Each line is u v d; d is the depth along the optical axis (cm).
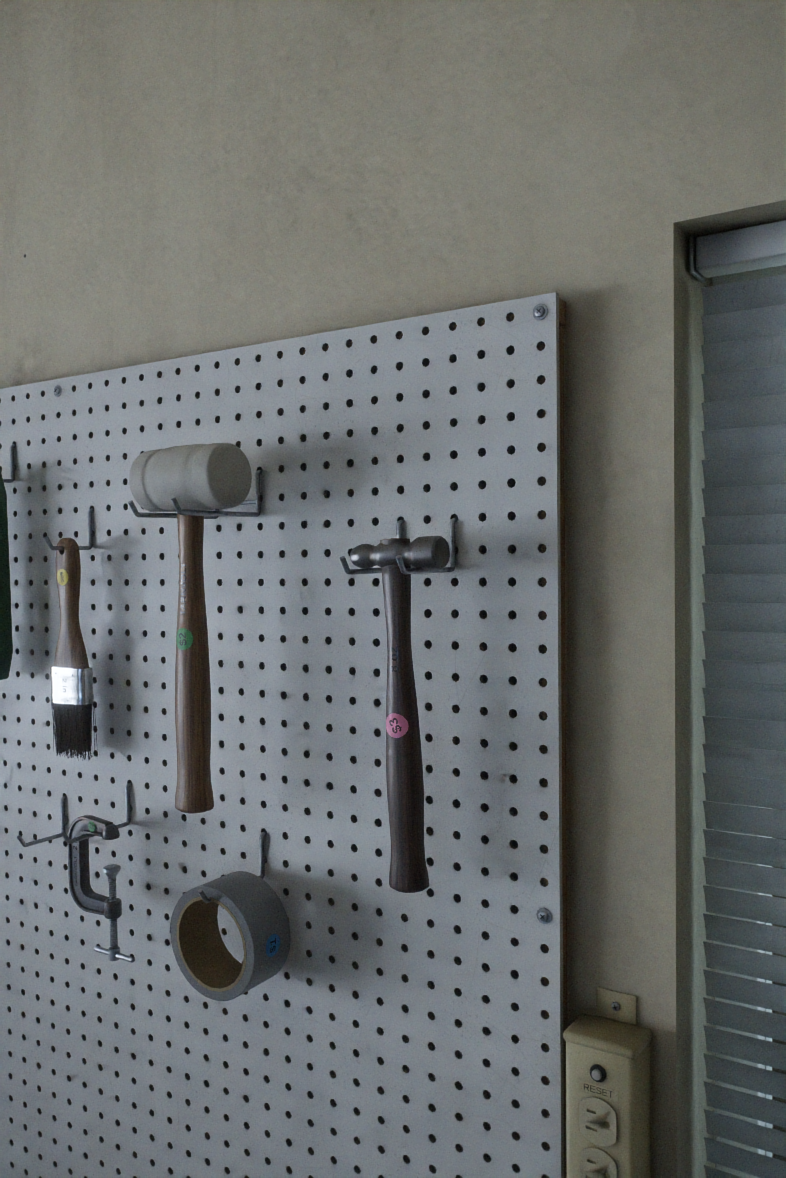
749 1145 74.2
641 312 72.3
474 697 77.8
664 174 71.1
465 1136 79.1
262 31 91.2
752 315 72.2
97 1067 103.2
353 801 84.4
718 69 68.9
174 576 95.5
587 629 75.1
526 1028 75.9
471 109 79.6
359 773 84.0
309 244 88.8
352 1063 85.1
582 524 75.1
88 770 103.0
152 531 97.1
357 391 83.3
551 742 74.3
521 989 76.1
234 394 90.8
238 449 83.5
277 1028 89.6
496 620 76.6
